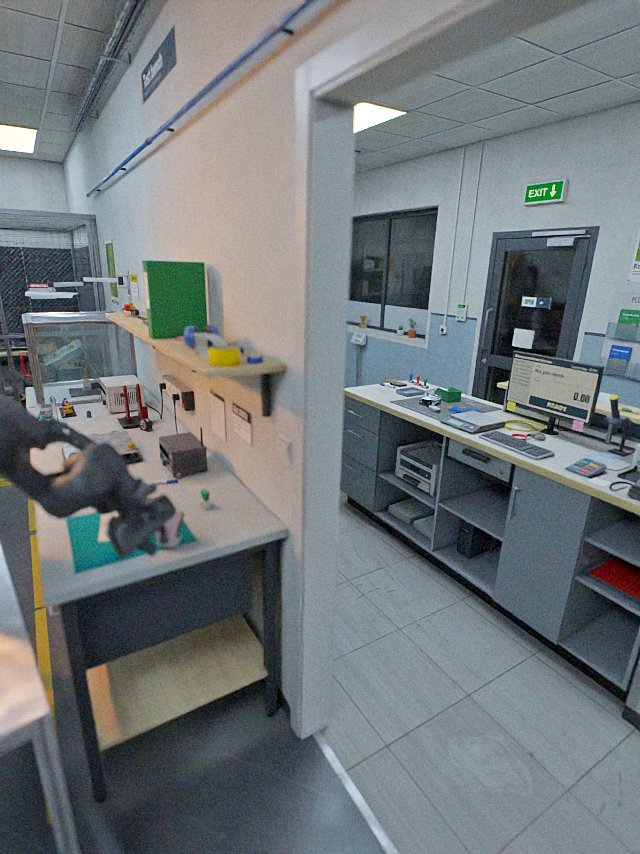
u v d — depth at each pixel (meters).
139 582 1.439
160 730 1.848
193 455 2.000
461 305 4.820
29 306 6.004
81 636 1.460
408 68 0.964
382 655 2.235
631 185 3.385
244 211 1.576
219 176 1.713
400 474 3.113
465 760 1.764
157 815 1.563
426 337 5.346
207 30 1.617
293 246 1.335
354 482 3.445
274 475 1.683
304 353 1.348
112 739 1.558
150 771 1.698
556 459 2.193
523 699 2.023
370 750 1.792
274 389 1.579
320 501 1.522
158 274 1.833
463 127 3.985
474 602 2.610
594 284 3.702
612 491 1.882
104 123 3.315
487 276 4.536
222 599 1.702
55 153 5.332
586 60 2.684
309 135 1.173
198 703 1.695
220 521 1.664
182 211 2.130
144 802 1.599
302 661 1.703
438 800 1.629
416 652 2.257
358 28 0.962
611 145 3.457
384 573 2.840
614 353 3.630
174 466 1.970
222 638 1.993
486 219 4.451
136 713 1.651
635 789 1.680
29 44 2.664
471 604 2.594
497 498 2.814
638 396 3.549
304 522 1.523
